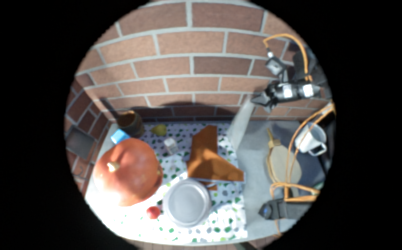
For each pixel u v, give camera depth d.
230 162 0.511
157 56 0.353
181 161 0.515
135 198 0.274
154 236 0.328
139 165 0.320
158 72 0.405
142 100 0.519
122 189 0.262
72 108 0.364
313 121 0.599
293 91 0.223
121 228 0.331
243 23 0.267
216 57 0.365
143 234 0.329
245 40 0.311
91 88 0.426
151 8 0.225
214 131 0.611
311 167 0.470
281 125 0.638
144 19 0.248
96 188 0.416
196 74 0.421
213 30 0.290
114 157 0.318
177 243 0.319
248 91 0.489
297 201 0.224
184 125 0.639
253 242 0.853
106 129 0.602
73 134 0.347
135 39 0.294
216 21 0.267
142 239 0.317
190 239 0.329
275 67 0.227
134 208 0.386
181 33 0.296
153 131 0.570
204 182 0.451
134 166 0.312
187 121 0.658
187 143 0.571
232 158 0.522
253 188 0.438
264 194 0.420
